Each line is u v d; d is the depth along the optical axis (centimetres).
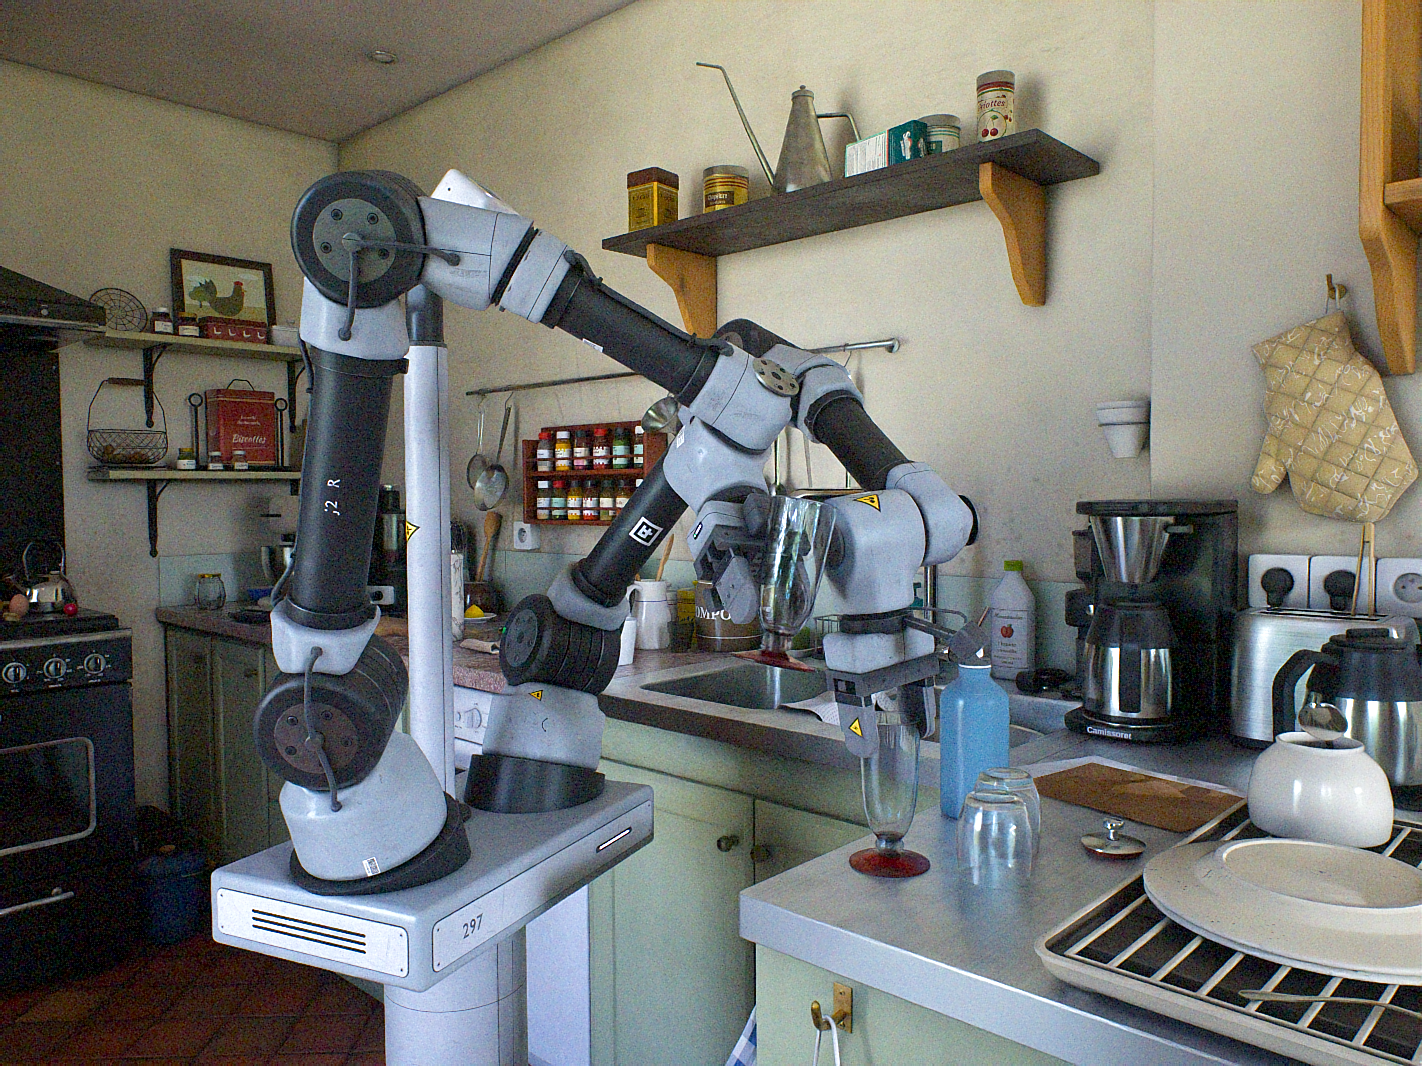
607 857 130.0
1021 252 184.7
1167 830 107.6
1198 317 160.9
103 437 301.9
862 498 94.5
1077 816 112.4
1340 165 147.2
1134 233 180.7
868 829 148.2
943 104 205.0
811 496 185.3
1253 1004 66.2
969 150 174.3
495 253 87.7
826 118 224.3
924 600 195.2
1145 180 179.1
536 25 275.9
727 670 208.4
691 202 252.3
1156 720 144.1
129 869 265.9
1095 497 187.1
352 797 102.7
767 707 214.8
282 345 337.7
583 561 140.9
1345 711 119.7
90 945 266.3
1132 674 139.5
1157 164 164.2
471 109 312.7
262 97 324.5
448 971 102.4
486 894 107.6
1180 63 161.3
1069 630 190.6
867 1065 84.7
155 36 280.6
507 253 87.8
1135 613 142.8
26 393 300.2
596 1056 190.1
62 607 271.8
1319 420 143.9
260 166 348.6
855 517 92.8
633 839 136.0
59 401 306.4
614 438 272.9
